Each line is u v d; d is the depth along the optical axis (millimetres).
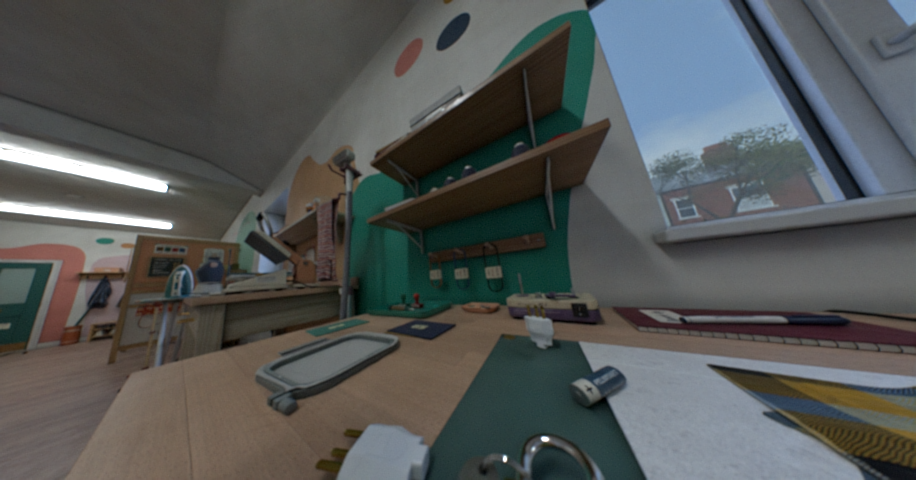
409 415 126
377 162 659
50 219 3330
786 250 290
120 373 1789
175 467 101
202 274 2087
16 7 984
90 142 1614
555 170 377
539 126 526
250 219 2968
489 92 438
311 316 771
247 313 610
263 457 103
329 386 166
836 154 412
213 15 1069
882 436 78
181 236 4791
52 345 3343
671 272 356
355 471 82
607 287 408
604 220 422
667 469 77
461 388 151
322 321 1173
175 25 1096
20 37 1093
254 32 1132
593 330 260
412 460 85
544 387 141
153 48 1188
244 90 1440
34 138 1494
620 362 162
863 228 259
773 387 117
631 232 394
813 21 429
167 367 252
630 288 387
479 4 697
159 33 1123
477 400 132
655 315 282
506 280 536
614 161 423
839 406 98
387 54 1045
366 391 158
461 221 645
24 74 1265
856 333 174
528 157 330
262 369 201
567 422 107
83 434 976
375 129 1038
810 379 121
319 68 1251
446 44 778
